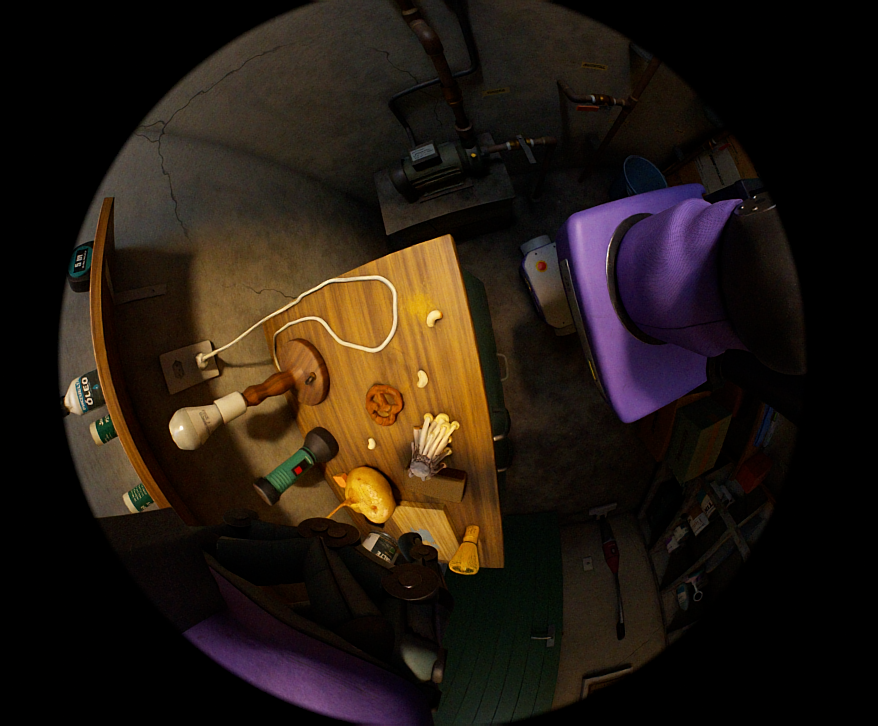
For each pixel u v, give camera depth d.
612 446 1.031
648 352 0.182
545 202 0.823
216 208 0.263
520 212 0.881
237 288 0.352
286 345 0.366
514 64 0.181
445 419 0.295
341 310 0.328
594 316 0.199
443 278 0.267
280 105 0.198
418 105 0.348
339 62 0.141
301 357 0.353
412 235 0.817
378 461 0.402
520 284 0.991
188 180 0.166
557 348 1.016
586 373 0.995
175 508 0.097
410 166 0.495
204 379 0.264
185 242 0.211
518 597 0.719
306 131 0.329
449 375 0.302
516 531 1.241
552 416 1.117
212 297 0.292
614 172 0.619
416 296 0.285
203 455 0.232
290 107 0.220
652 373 0.185
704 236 0.052
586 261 0.185
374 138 0.461
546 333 1.015
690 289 0.082
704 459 0.402
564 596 0.703
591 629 0.357
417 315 0.292
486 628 0.564
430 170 0.500
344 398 0.379
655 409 0.193
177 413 0.145
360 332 0.328
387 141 0.492
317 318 0.342
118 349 0.095
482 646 0.445
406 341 0.308
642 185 0.524
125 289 0.101
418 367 0.313
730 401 0.363
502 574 0.924
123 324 0.105
